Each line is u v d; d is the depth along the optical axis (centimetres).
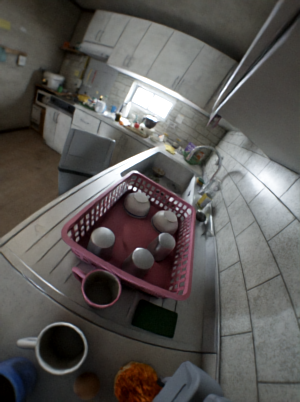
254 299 23.3
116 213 43.2
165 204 55.9
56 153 155.2
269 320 17.1
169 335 22.8
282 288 19.3
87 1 57.3
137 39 88.0
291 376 7.2
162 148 136.5
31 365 6.6
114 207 44.6
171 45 90.2
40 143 146.8
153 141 136.2
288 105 10.6
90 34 82.0
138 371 12.6
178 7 56.0
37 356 6.2
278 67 6.7
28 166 110.9
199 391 6.8
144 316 24.1
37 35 60.5
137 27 79.2
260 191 43.6
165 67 105.2
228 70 96.7
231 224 50.1
